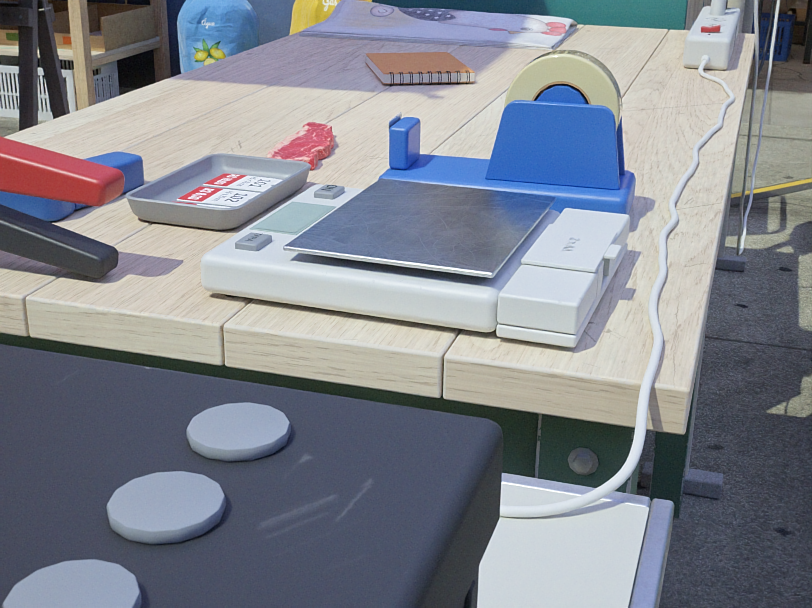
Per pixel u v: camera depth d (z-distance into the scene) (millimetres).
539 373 549
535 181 758
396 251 598
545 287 574
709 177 877
